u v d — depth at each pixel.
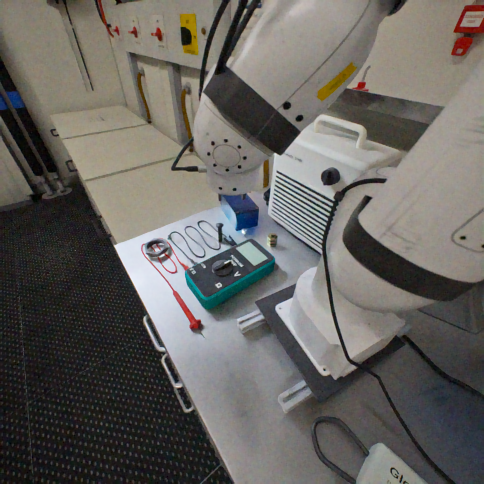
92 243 1.728
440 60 0.463
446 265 0.135
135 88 1.789
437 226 0.125
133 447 0.902
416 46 0.483
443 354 0.411
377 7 0.147
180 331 0.435
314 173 0.491
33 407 0.991
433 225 0.126
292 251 0.593
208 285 0.465
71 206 2.070
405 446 0.320
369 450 0.310
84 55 1.909
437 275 0.140
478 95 0.100
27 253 1.645
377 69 0.551
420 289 0.149
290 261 0.568
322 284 0.335
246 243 0.556
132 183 1.124
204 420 0.338
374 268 0.157
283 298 0.459
